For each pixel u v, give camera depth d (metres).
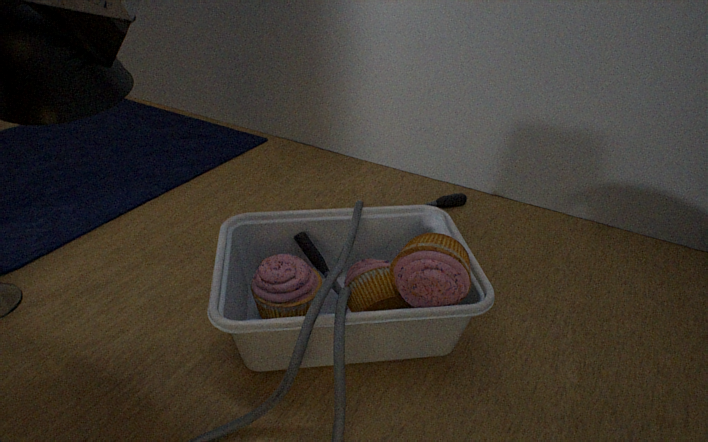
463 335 0.429
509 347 0.419
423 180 0.675
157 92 0.887
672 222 0.548
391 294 0.389
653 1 0.458
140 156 0.707
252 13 0.695
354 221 0.423
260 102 0.772
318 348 0.374
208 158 0.707
